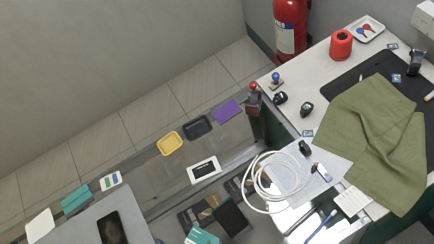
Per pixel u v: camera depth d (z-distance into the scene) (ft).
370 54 3.716
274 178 3.262
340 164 3.191
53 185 7.532
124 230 3.325
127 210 3.422
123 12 6.438
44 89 6.797
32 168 7.888
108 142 7.784
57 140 7.928
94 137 7.941
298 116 3.536
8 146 7.369
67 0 5.785
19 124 7.102
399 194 2.945
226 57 8.265
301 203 3.092
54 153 7.965
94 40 6.561
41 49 6.177
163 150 3.666
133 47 7.109
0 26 5.565
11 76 6.267
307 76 3.753
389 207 2.911
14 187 7.736
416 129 3.162
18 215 7.347
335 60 3.777
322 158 3.257
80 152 7.816
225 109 3.737
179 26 7.295
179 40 7.566
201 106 7.714
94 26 6.356
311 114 3.514
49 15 5.818
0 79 6.206
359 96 3.472
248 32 8.298
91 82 7.226
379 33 3.778
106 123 8.068
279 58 5.674
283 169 3.287
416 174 2.947
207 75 8.118
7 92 6.456
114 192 3.554
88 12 6.110
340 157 3.223
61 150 7.964
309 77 3.741
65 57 6.521
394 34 3.794
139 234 3.272
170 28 7.219
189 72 8.286
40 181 7.660
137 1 6.417
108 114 8.122
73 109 7.507
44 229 3.528
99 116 8.028
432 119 3.198
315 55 3.869
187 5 7.016
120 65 7.275
